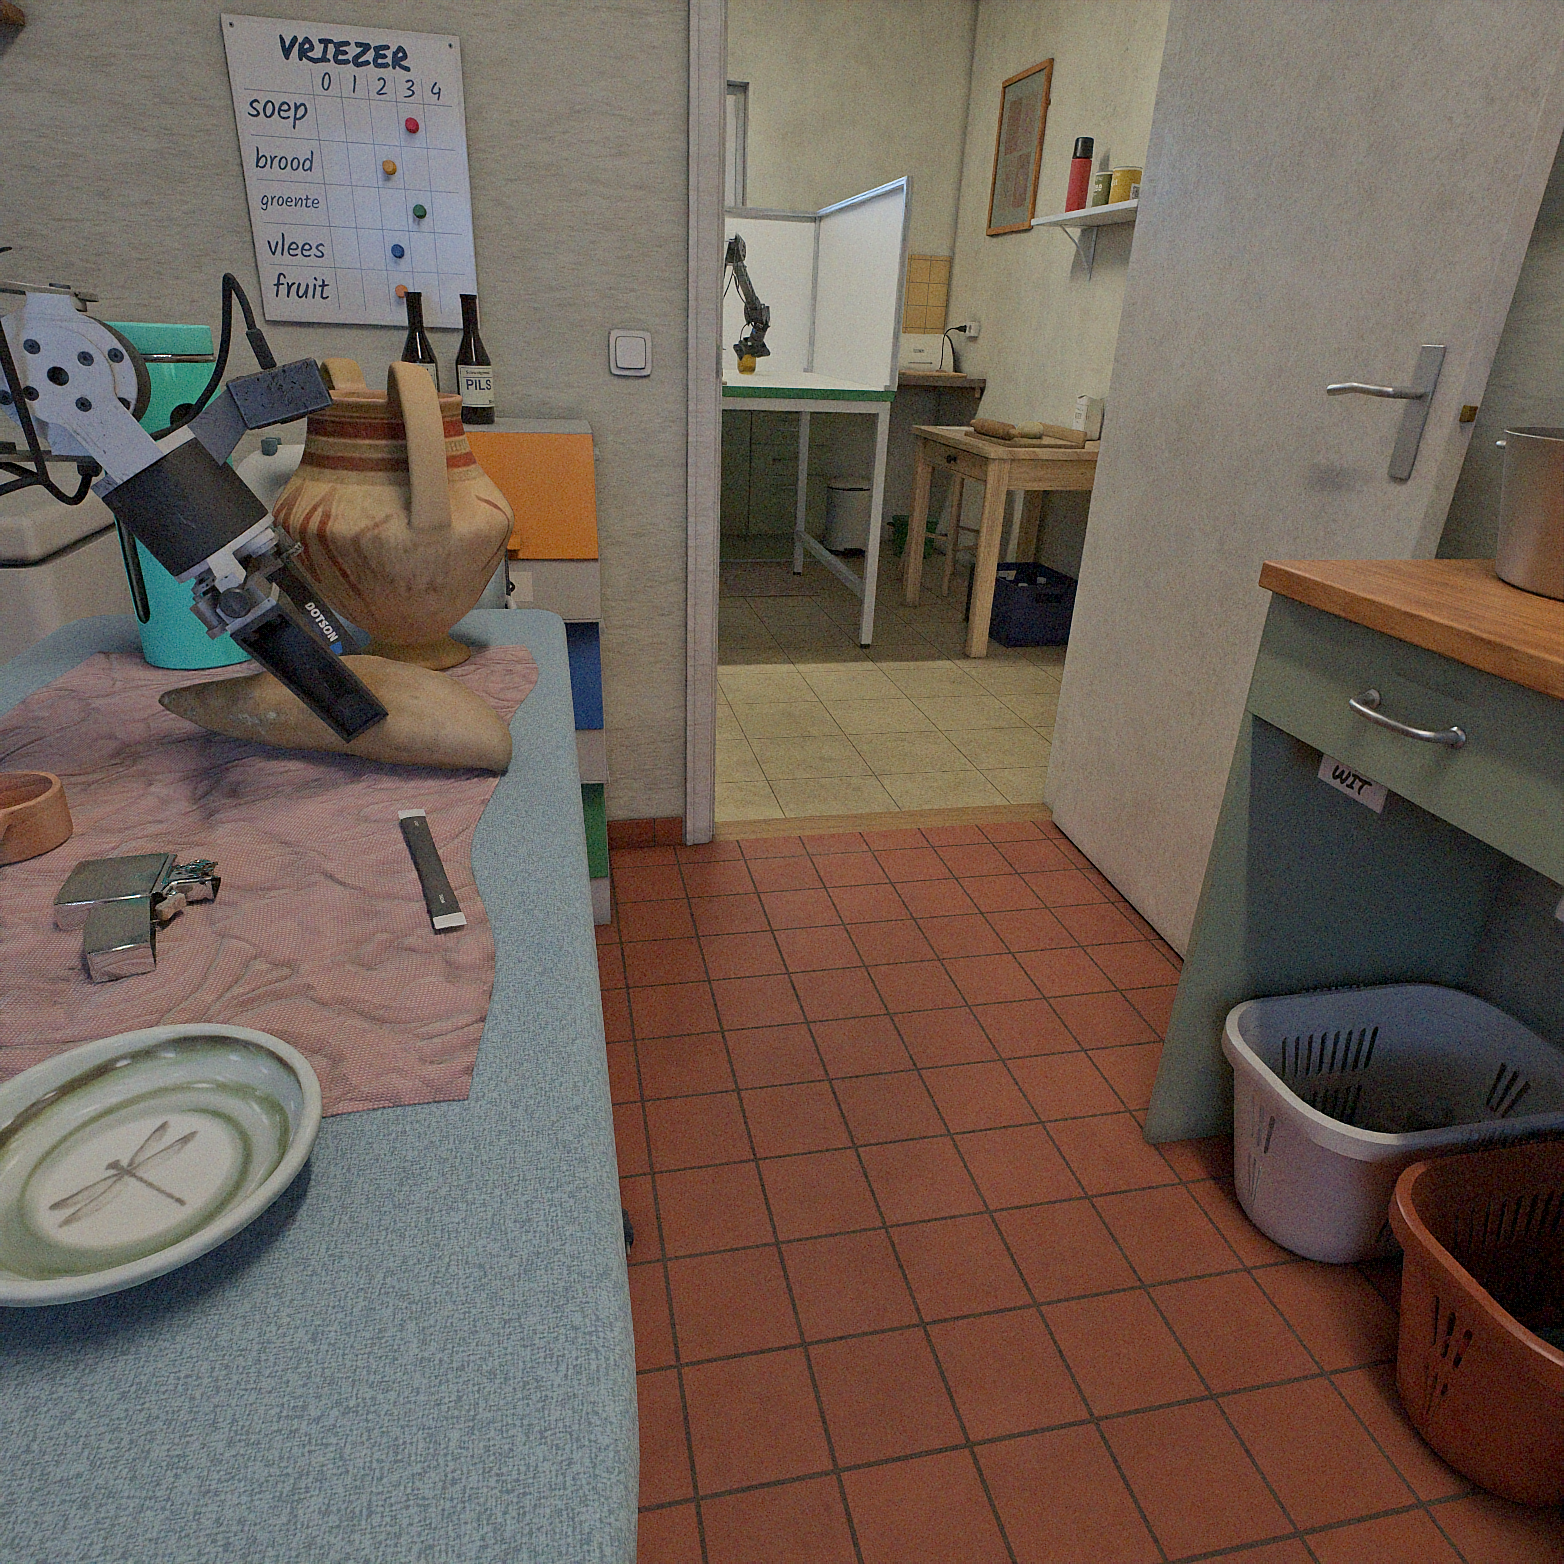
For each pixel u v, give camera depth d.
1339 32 1.509
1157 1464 1.107
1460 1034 1.480
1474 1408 1.053
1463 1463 1.093
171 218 1.701
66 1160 0.284
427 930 0.412
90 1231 0.264
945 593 4.706
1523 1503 1.084
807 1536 1.027
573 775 0.566
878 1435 1.124
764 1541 1.021
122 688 0.653
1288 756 1.304
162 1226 0.267
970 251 5.118
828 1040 1.743
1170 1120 1.536
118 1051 0.307
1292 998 1.446
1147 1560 1.020
